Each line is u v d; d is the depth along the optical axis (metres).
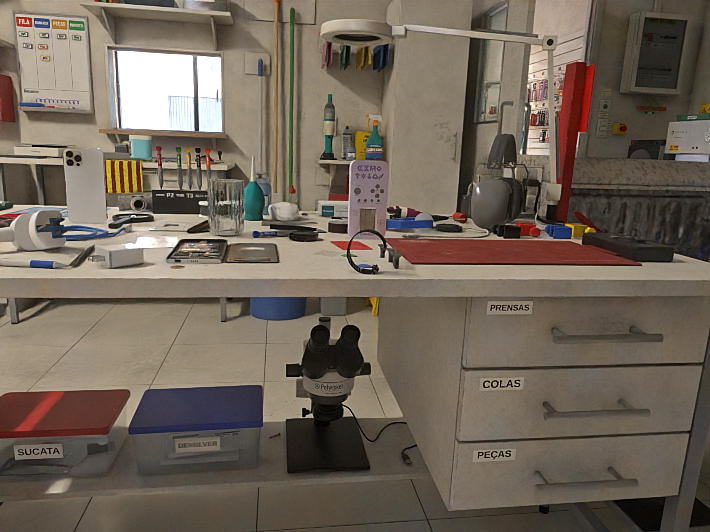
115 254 0.695
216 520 1.402
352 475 1.274
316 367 1.192
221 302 2.940
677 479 0.898
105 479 1.222
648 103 3.589
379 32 1.325
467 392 0.802
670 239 2.007
